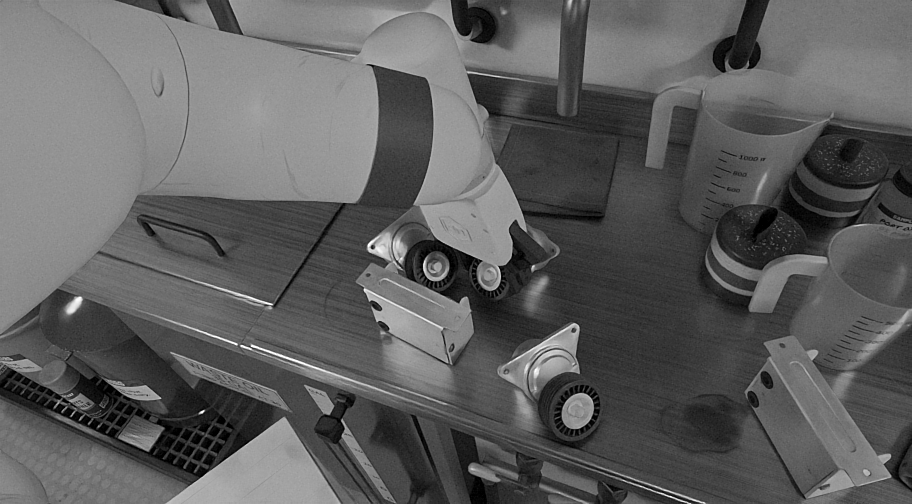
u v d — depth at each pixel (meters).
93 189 0.163
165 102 0.235
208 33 0.270
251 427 1.218
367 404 0.783
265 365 0.826
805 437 0.478
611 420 0.564
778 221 0.601
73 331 1.139
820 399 0.479
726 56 0.662
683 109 0.753
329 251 0.741
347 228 0.763
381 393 0.599
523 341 0.629
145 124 0.231
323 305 0.688
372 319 0.668
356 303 0.685
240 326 0.682
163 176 0.254
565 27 0.295
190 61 0.247
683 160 0.776
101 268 0.765
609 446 0.548
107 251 0.774
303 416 0.971
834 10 0.613
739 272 0.593
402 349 0.639
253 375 0.893
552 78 0.812
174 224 0.734
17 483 0.380
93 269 0.765
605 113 0.803
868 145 0.656
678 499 0.513
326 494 0.633
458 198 0.507
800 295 0.628
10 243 0.149
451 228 0.566
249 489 0.646
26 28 0.145
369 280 0.607
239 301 0.705
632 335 0.619
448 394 0.599
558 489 0.789
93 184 0.162
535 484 0.792
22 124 0.143
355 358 0.638
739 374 0.579
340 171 0.296
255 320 0.686
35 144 0.146
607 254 0.691
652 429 0.554
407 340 0.637
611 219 0.725
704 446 0.539
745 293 0.610
